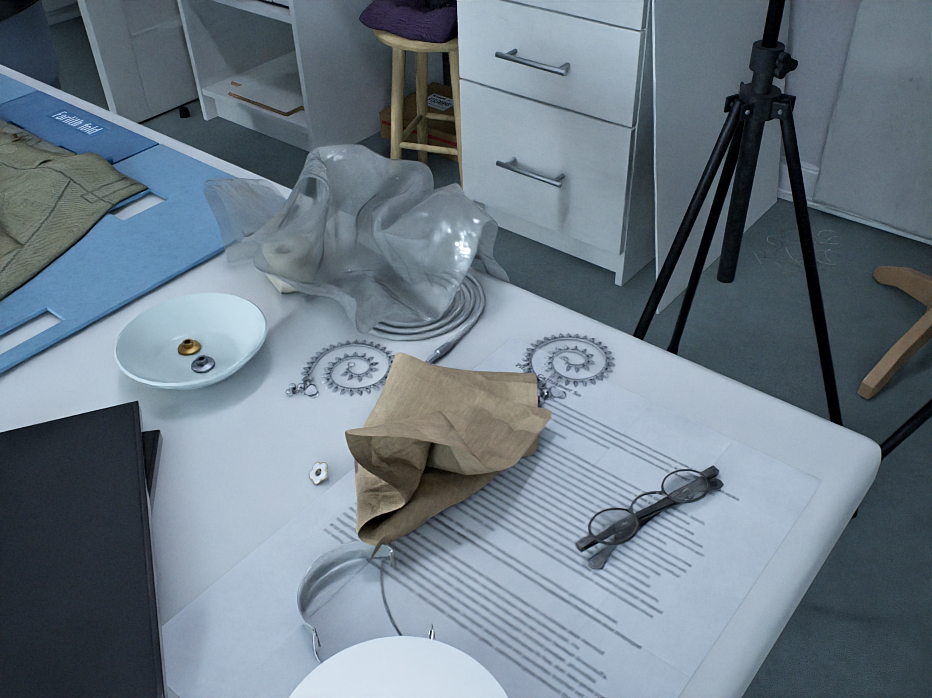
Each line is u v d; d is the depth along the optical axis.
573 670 0.457
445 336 0.675
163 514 0.546
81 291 0.722
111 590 0.481
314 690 0.375
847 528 1.451
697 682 0.450
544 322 0.685
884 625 1.311
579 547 0.505
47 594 0.480
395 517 0.511
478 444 0.570
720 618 0.478
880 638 1.294
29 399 0.632
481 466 0.521
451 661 0.384
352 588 0.500
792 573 0.502
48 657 0.451
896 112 1.931
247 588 0.502
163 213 0.816
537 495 0.549
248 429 0.602
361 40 2.440
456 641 0.472
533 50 1.796
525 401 0.602
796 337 1.836
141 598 0.477
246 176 0.881
